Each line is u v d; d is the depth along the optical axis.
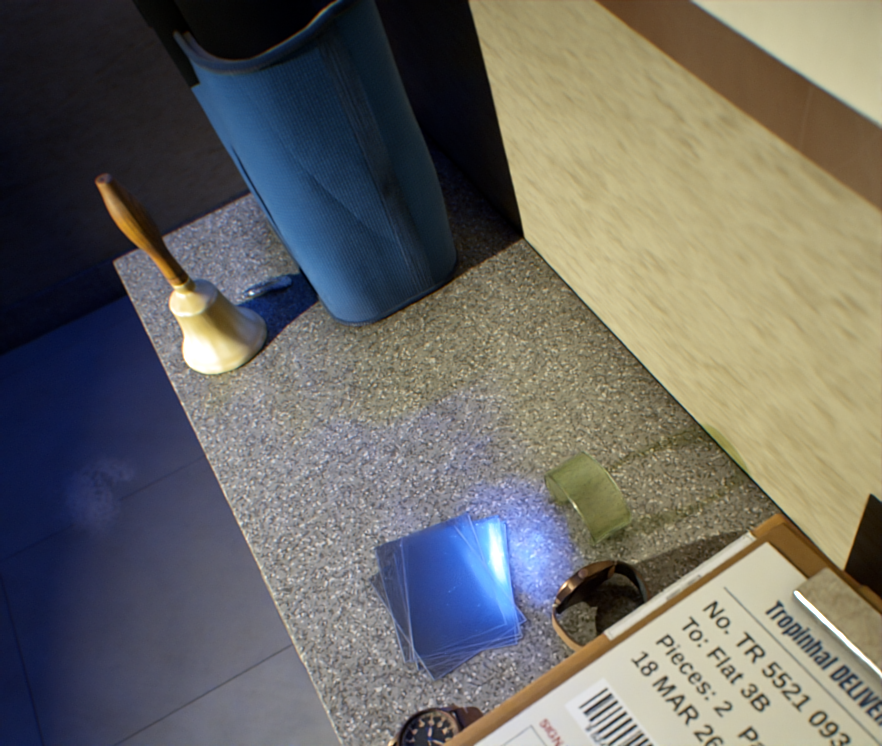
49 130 1.830
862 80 0.305
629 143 0.480
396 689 0.547
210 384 0.722
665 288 0.538
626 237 0.550
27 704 1.593
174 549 1.717
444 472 0.630
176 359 0.745
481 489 0.615
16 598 1.725
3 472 1.912
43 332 2.121
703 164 0.423
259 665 1.544
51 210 1.940
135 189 1.990
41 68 1.750
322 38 0.543
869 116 0.311
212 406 0.709
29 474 1.895
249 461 0.671
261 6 0.710
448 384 0.673
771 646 0.394
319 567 0.607
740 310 0.466
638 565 0.560
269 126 0.566
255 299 0.766
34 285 2.040
